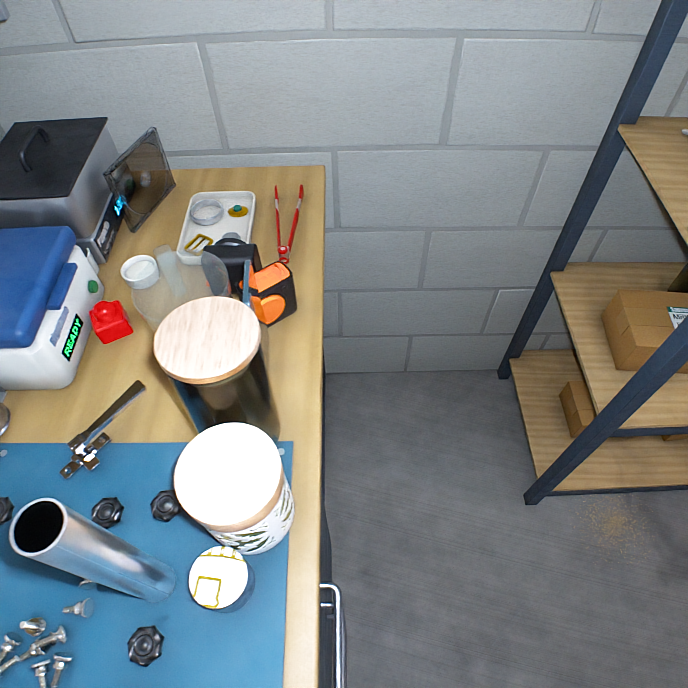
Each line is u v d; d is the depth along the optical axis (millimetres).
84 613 496
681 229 748
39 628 495
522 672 1210
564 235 1167
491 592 1322
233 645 494
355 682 1204
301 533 563
